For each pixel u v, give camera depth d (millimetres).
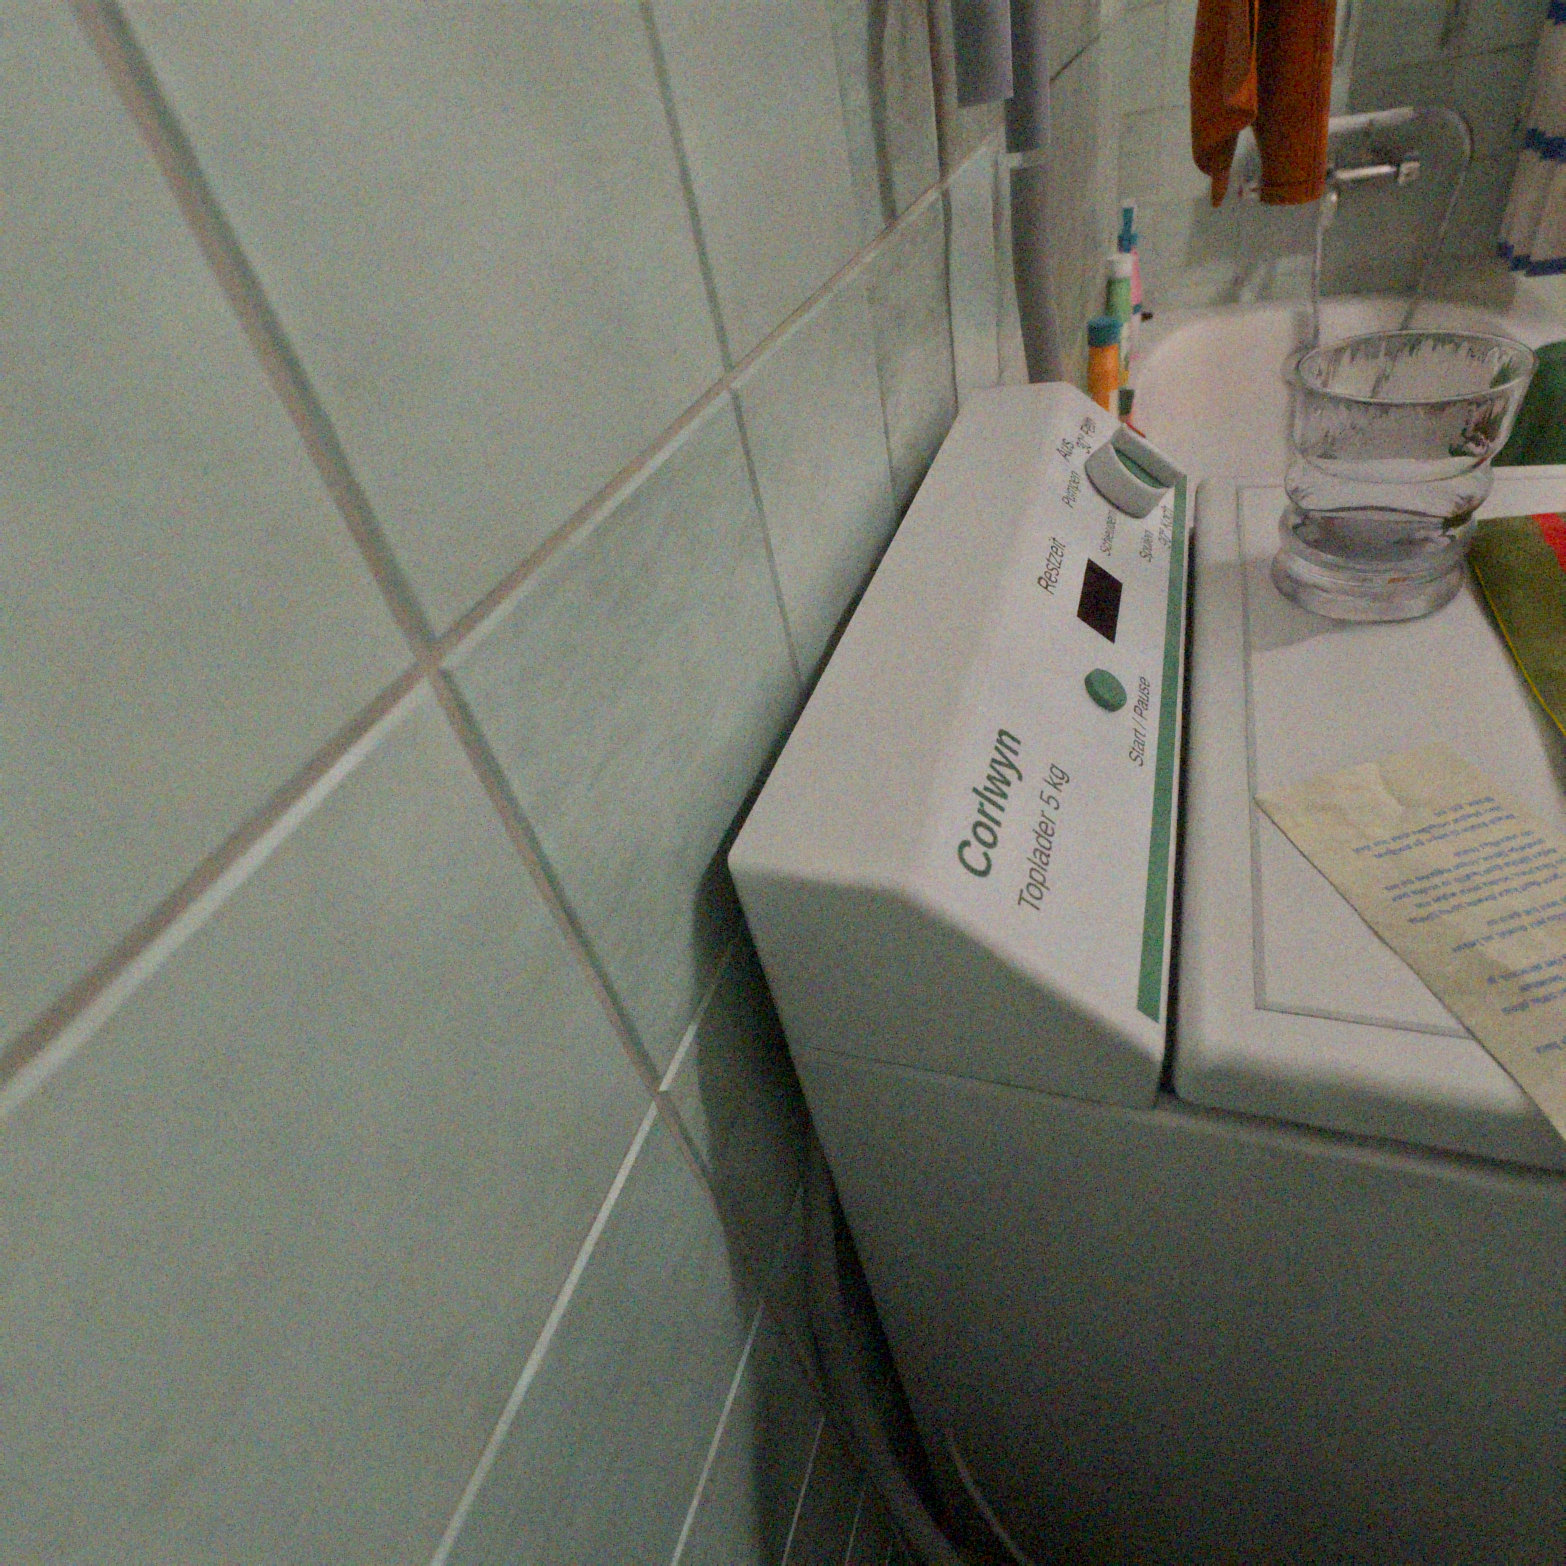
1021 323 511
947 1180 352
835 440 358
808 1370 425
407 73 152
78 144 108
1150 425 1673
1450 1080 236
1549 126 1319
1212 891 298
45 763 110
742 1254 338
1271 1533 522
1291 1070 249
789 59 292
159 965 125
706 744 275
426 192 158
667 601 247
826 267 336
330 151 140
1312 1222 288
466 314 169
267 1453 147
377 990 162
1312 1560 531
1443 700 344
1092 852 291
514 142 177
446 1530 192
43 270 106
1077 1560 743
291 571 140
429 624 167
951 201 503
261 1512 146
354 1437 164
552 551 202
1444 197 1550
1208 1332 367
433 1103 177
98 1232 120
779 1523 398
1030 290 493
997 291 643
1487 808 300
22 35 102
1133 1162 299
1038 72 444
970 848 265
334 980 153
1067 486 434
